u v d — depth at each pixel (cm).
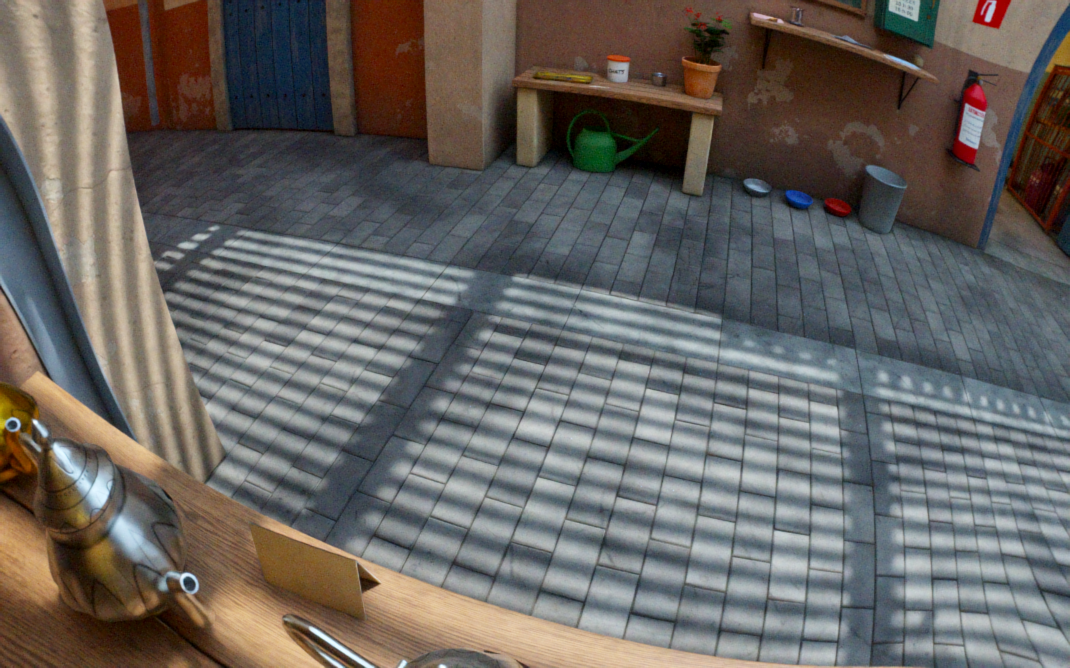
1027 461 140.2
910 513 131.2
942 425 156.9
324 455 145.8
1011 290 229.7
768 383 172.8
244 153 316.7
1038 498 127.7
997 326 203.5
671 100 249.2
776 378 174.6
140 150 347.9
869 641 102.7
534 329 190.1
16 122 63.3
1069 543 114.6
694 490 141.4
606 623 113.2
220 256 223.4
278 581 37.0
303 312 193.3
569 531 131.8
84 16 68.5
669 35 262.0
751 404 165.6
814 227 258.4
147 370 109.2
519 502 138.0
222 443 145.6
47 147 69.1
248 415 155.6
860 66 235.9
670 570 123.6
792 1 229.8
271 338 181.9
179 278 209.2
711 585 120.1
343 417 157.1
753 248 237.6
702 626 111.9
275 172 290.4
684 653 35.0
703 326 194.9
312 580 35.9
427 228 241.7
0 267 51.4
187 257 222.3
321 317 191.5
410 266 218.1
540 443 153.2
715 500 139.0
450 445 151.1
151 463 44.6
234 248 228.1
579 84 261.8
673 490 141.5
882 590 113.5
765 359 182.3
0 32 59.4
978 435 152.1
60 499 25.0
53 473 24.9
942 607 105.4
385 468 144.0
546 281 212.4
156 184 290.4
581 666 34.5
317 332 186.3
